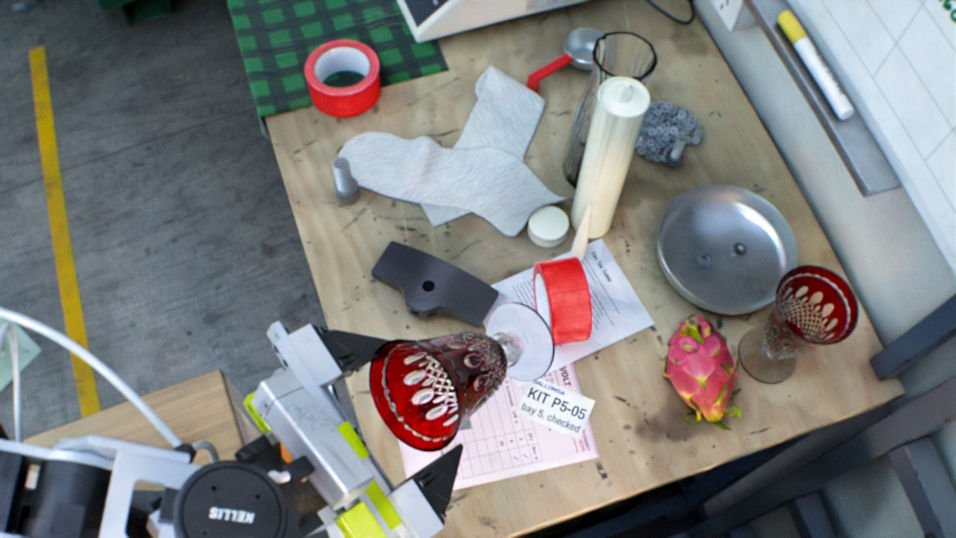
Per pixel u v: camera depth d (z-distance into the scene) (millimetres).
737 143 959
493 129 943
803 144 936
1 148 1965
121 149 1974
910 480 865
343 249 892
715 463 840
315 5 995
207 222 1919
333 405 542
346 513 516
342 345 551
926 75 634
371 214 906
